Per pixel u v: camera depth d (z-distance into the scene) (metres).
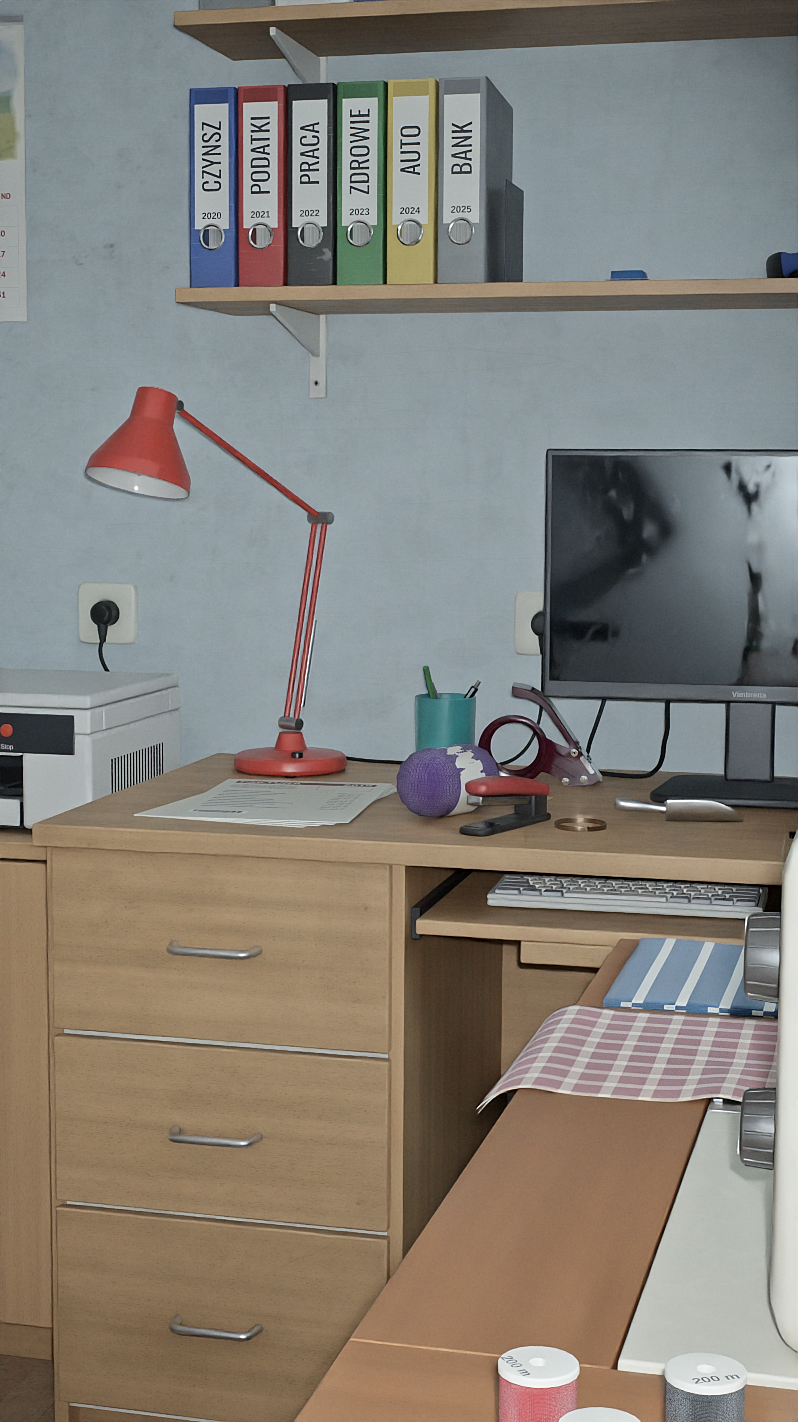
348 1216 2.266
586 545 2.526
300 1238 2.283
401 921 2.234
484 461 2.786
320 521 2.721
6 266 2.921
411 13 2.506
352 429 2.826
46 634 2.969
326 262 2.564
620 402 2.733
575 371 2.743
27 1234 2.578
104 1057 2.318
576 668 2.544
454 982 2.486
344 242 2.555
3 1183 2.579
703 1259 0.966
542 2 2.465
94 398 2.913
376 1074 2.240
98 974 2.309
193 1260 2.317
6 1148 2.573
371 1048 2.239
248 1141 2.256
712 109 2.663
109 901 2.296
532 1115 1.193
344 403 2.825
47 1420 2.475
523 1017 2.773
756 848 2.171
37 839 2.296
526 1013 2.771
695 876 2.119
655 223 2.697
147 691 2.715
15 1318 2.595
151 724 2.726
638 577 2.516
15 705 2.563
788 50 2.633
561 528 2.530
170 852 2.260
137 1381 2.351
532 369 2.757
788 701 2.495
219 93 2.574
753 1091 0.887
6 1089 2.564
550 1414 0.746
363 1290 2.271
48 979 2.345
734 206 2.670
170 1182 2.314
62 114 2.880
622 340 2.723
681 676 2.518
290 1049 2.283
